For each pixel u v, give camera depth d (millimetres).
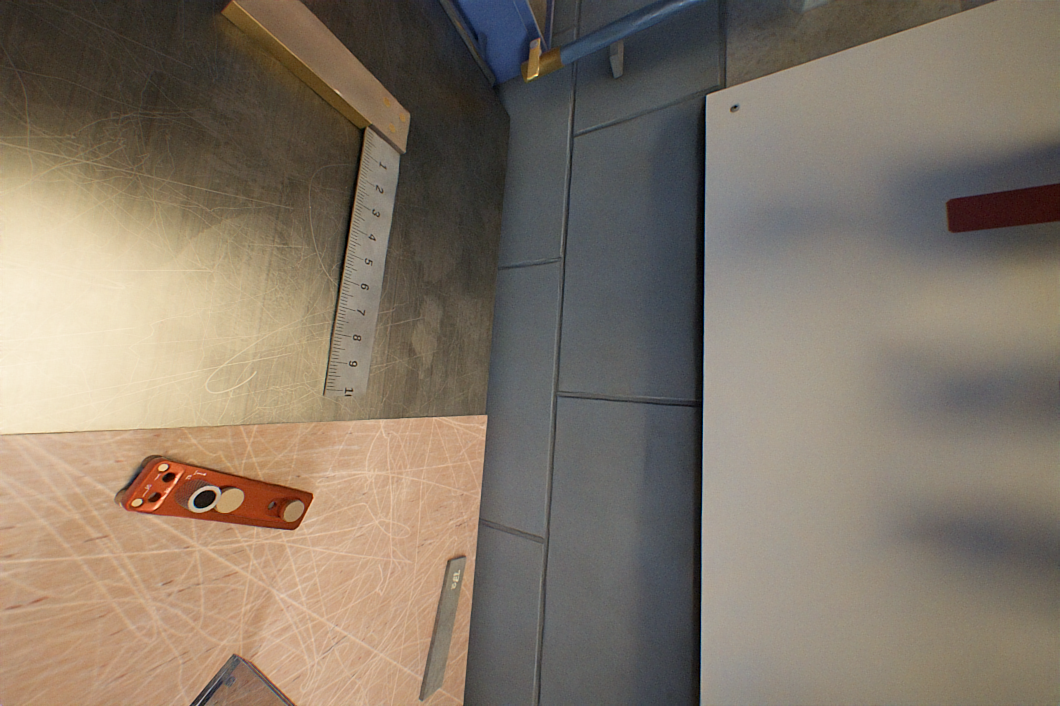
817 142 344
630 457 407
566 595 421
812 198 340
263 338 248
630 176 456
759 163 367
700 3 402
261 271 246
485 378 515
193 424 213
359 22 315
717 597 332
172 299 204
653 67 462
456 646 454
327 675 292
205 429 217
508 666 445
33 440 160
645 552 385
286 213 261
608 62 498
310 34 257
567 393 457
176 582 205
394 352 357
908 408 287
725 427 349
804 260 336
